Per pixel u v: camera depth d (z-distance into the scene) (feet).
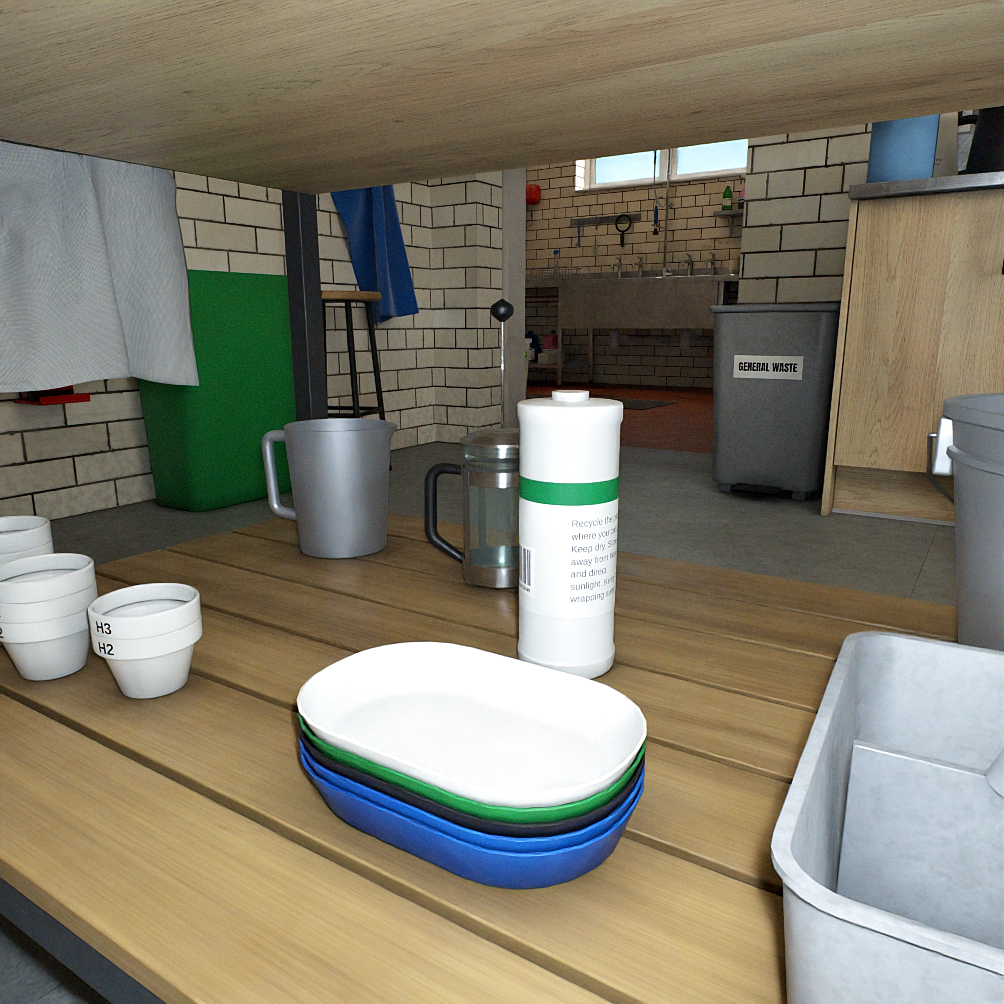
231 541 3.731
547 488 2.138
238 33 1.838
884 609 2.819
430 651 1.946
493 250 11.431
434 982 1.229
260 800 1.700
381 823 1.506
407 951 1.290
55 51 1.954
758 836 1.576
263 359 7.962
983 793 1.183
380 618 2.749
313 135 2.833
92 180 3.307
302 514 3.439
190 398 7.353
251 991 1.214
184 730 1.995
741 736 1.957
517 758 1.626
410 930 1.335
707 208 21.106
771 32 1.843
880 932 0.866
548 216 23.715
